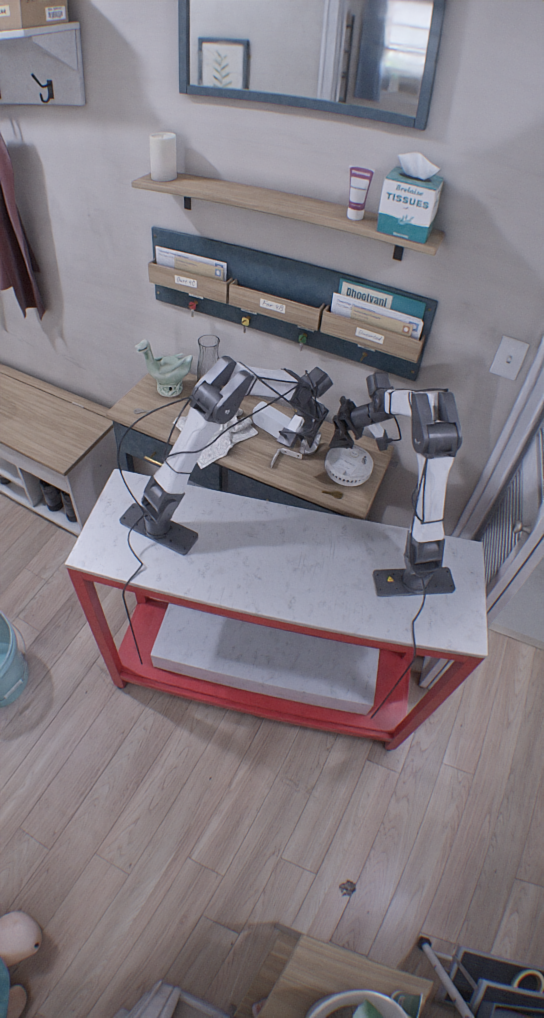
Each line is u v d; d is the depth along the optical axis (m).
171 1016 0.807
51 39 1.174
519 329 1.220
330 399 1.647
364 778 1.603
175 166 1.333
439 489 1.105
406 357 1.371
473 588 1.229
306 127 1.168
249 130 1.236
